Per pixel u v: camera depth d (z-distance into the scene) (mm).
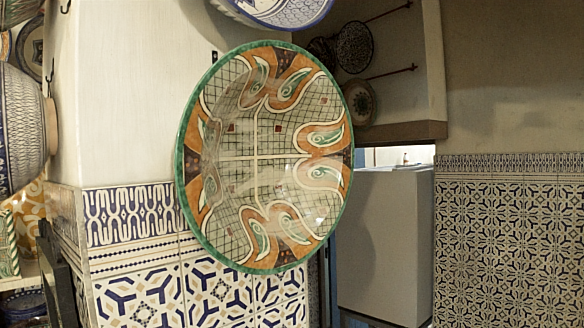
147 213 545
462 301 1754
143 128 547
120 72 519
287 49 591
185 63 597
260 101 636
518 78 1500
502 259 1598
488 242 1647
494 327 1630
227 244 536
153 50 555
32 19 976
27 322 906
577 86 1317
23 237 873
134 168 538
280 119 690
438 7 1724
